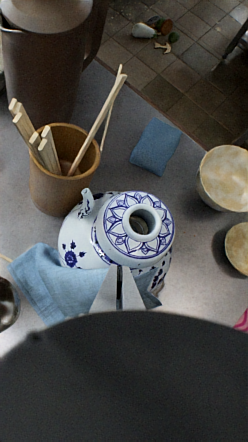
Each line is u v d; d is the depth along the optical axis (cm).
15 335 43.6
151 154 50.3
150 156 50.2
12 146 51.3
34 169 37.0
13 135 51.8
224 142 160.4
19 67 37.5
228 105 166.6
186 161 51.9
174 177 51.0
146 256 30.3
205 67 172.8
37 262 40.6
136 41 175.5
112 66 170.1
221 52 176.4
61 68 37.1
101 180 50.3
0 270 45.9
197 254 47.7
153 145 50.6
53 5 31.9
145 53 173.5
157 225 30.2
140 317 5.1
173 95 166.7
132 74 169.2
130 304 19.8
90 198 32.3
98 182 50.2
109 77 55.7
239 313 45.6
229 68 173.6
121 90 55.1
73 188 37.7
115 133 52.7
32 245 47.1
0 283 37.0
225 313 45.5
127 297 20.7
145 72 169.9
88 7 32.9
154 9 182.9
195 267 47.2
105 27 177.4
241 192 48.3
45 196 41.6
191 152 52.4
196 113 164.3
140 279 29.2
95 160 36.8
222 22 182.9
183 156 52.1
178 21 181.2
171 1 185.4
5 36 35.0
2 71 49.2
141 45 174.9
